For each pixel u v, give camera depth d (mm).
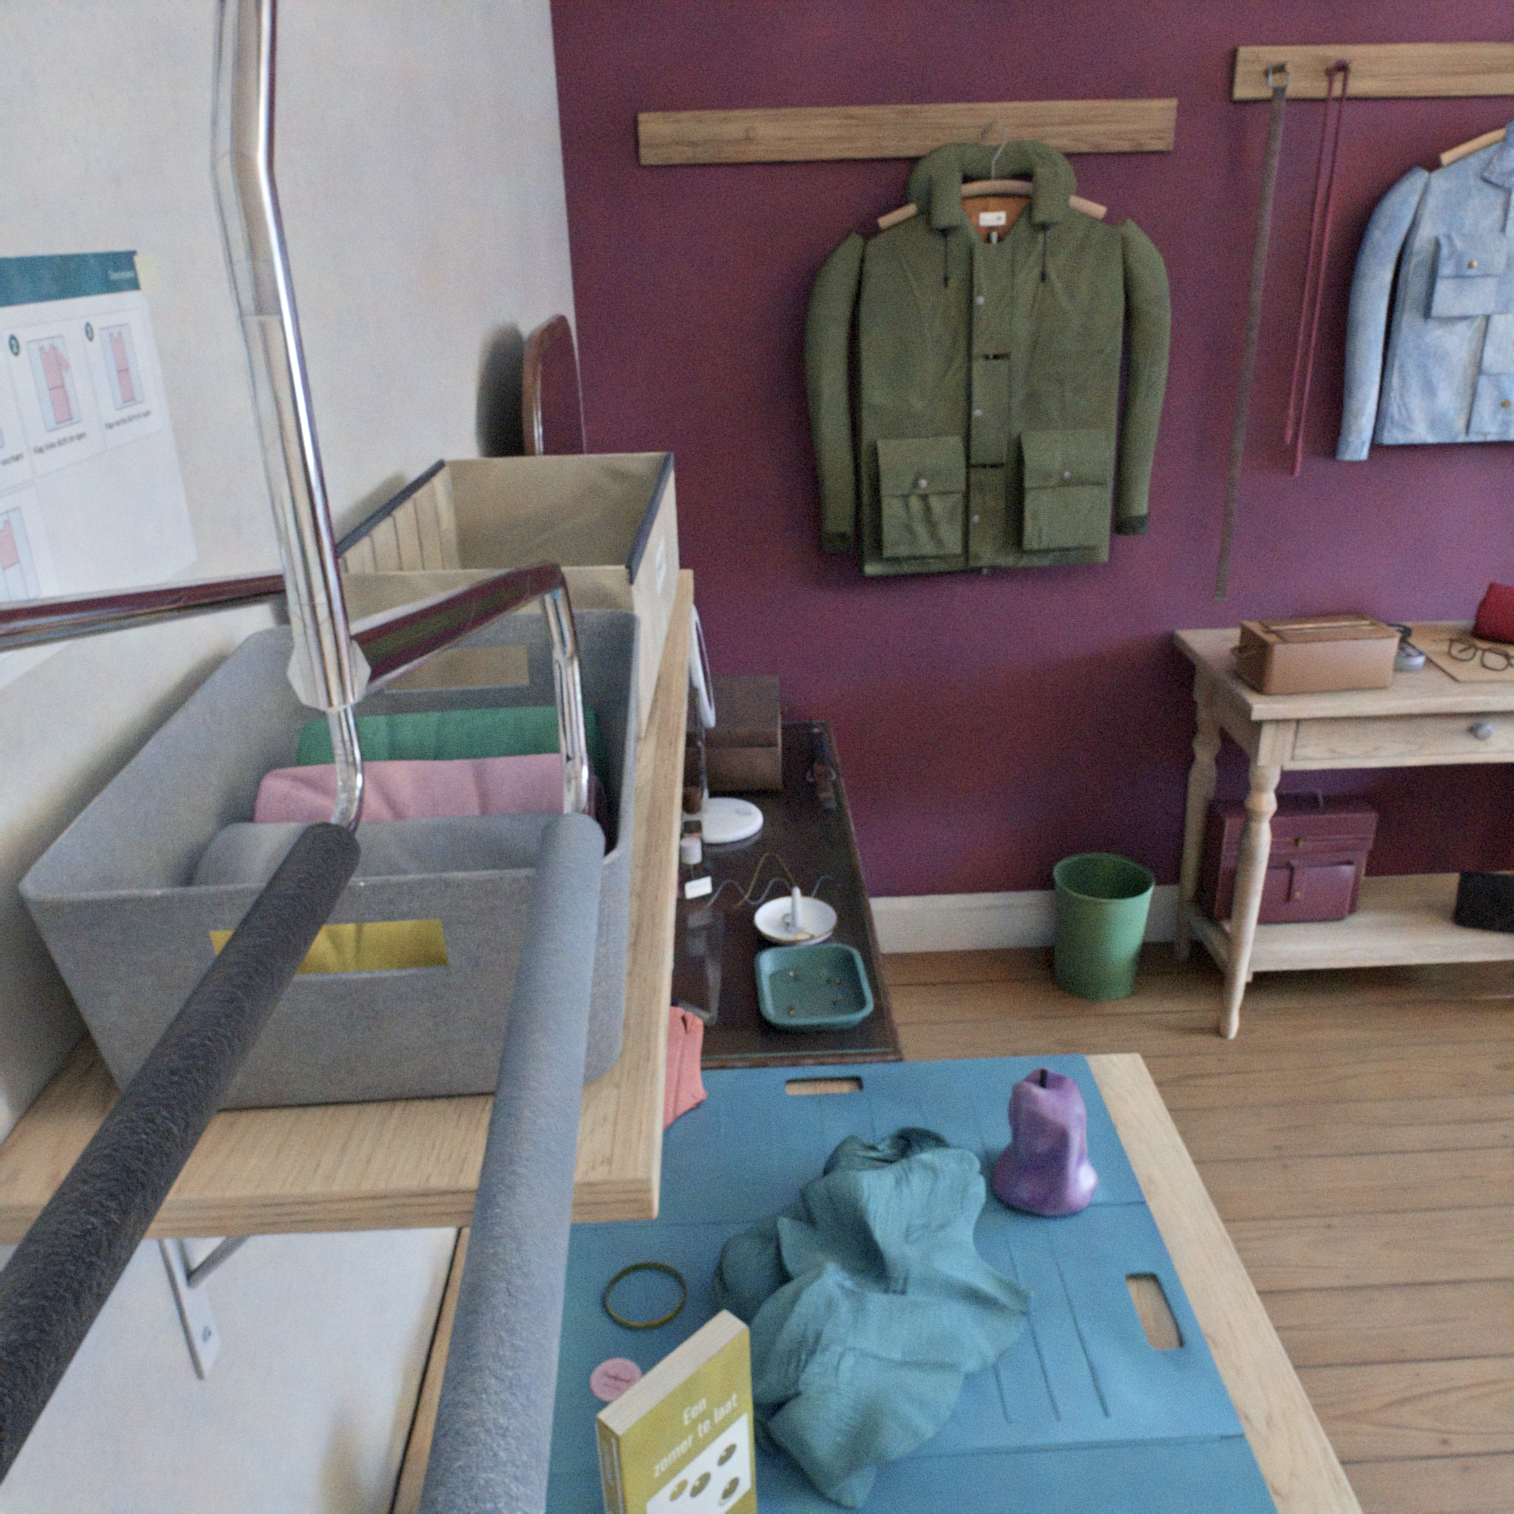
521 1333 145
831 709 2743
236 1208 441
